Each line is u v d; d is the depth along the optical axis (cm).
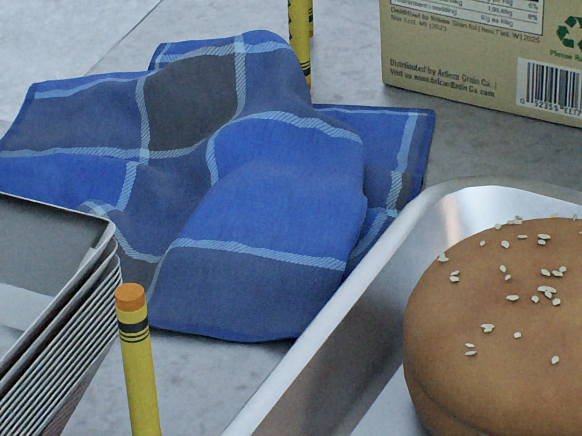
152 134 67.7
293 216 61.1
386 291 57.2
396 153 67.0
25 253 52.8
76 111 68.7
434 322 52.1
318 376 53.8
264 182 61.9
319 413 53.5
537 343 50.0
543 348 49.9
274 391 52.5
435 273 53.8
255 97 66.6
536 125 68.4
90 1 78.8
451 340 51.2
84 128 67.8
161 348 58.2
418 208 60.0
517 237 54.1
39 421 49.1
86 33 76.3
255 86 67.0
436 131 68.4
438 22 68.2
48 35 76.4
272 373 53.2
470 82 69.2
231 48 67.3
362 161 63.6
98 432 55.0
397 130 68.4
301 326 58.1
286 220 61.0
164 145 67.6
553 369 49.5
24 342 47.9
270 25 76.2
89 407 56.0
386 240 58.5
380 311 56.8
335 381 54.4
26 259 52.8
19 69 74.0
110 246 51.7
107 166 64.8
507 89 68.5
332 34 75.2
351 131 64.8
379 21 76.0
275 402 52.1
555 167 66.0
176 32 76.1
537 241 53.8
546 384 49.3
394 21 69.3
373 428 54.2
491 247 53.9
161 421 55.3
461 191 60.7
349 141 64.6
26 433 48.9
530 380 49.5
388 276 57.4
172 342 58.5
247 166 63.2
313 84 71.9
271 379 52.9
